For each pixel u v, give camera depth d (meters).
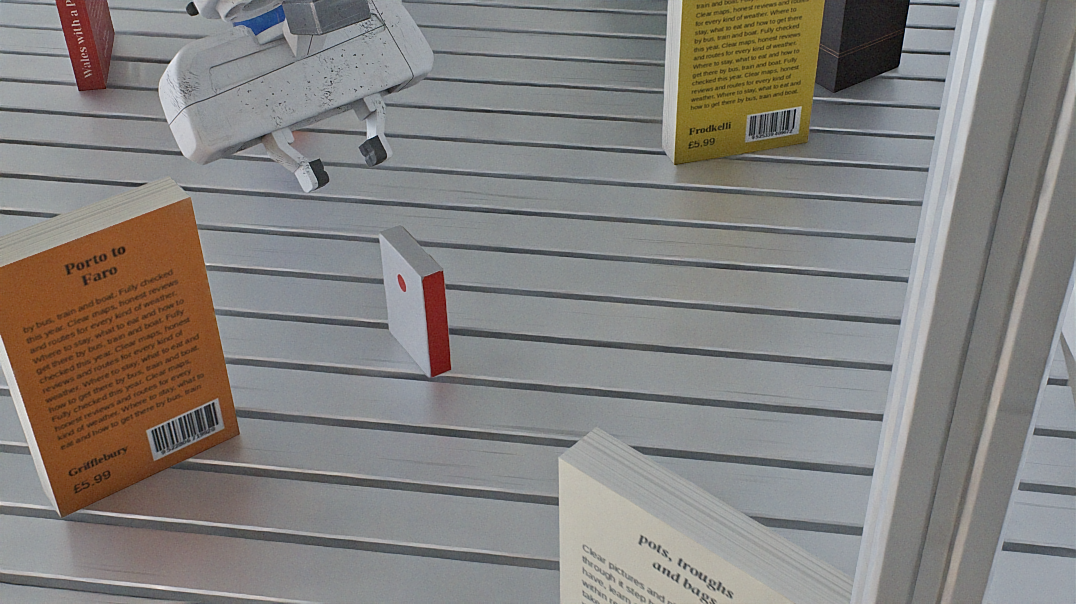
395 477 0.928
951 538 0.238
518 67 1.375
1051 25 0.180
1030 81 0.185
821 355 1.020
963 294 0.202
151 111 1.318
